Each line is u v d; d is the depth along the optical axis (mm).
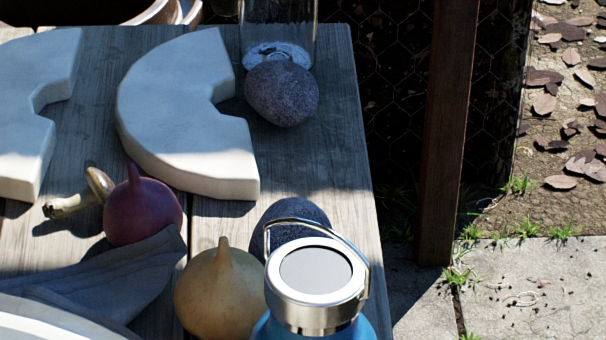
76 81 1226
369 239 1074
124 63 1250
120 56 1258
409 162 2376
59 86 1189
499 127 2329
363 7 2181
